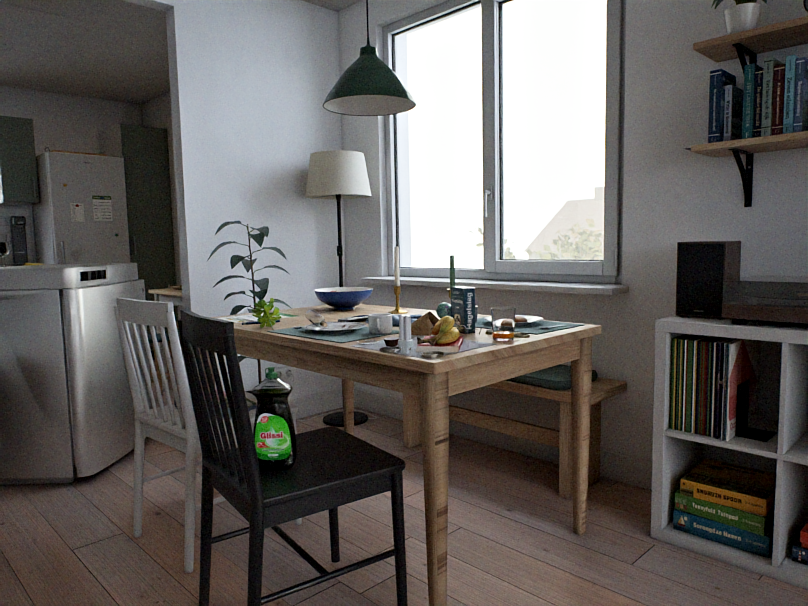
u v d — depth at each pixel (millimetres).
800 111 1855
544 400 2846
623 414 2565
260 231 3217
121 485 2663
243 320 2405
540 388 2431
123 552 2073
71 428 2660
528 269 2874
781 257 2092
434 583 1594
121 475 2781
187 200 3090
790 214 2062
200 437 1686
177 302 4108
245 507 1460
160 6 2988
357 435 3294
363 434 3310
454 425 3257
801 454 1785
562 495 2434
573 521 2139
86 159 5018
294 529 2217
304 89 3545
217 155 3189
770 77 1897
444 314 2219
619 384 2464
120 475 2782
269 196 3423
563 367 2628
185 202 3083
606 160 2546
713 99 2036
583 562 1947
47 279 2589
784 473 1809
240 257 3015
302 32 3512
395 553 1641
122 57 4458
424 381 1545
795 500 1928
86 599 1798
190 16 3043
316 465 1614
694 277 2030
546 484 2578
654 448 2064
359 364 1755
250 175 3332
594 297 2616
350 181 3291
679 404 2023
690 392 1995
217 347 1379
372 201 3599
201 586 1717
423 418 1560
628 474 2557
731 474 2077
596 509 2328
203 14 3090
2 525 2295
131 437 3010
